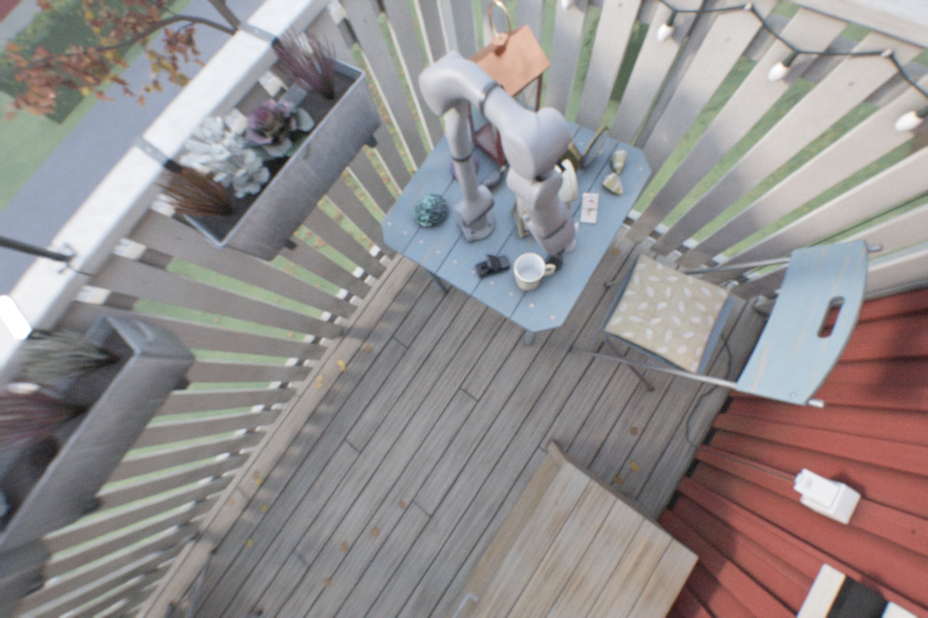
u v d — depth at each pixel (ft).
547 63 2.328
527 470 4.566
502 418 4.787
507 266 2.786
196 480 4.236
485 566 3.806
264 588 4.703
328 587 4.578
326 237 3.858
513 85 2.305
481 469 4.660
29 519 2.019
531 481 4.285
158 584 4.771
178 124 2.156
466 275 2.892
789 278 2.429
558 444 4.586
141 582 4.365
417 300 5.466
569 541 2.996
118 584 3.974
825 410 2.954
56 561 3.020
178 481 3.946
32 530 2.078
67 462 2.054
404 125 3.914
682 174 3.360
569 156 2.654
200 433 3.834
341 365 5.361
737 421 3.871
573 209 2.890
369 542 4.645
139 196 2.067
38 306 1.959
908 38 1.605
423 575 4.718
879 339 2.849
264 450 5.220
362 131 2.704
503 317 5.152
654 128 3.171
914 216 2.337
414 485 4.744
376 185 4.097
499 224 2.964
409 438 4.919
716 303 3.200
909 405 2.267
